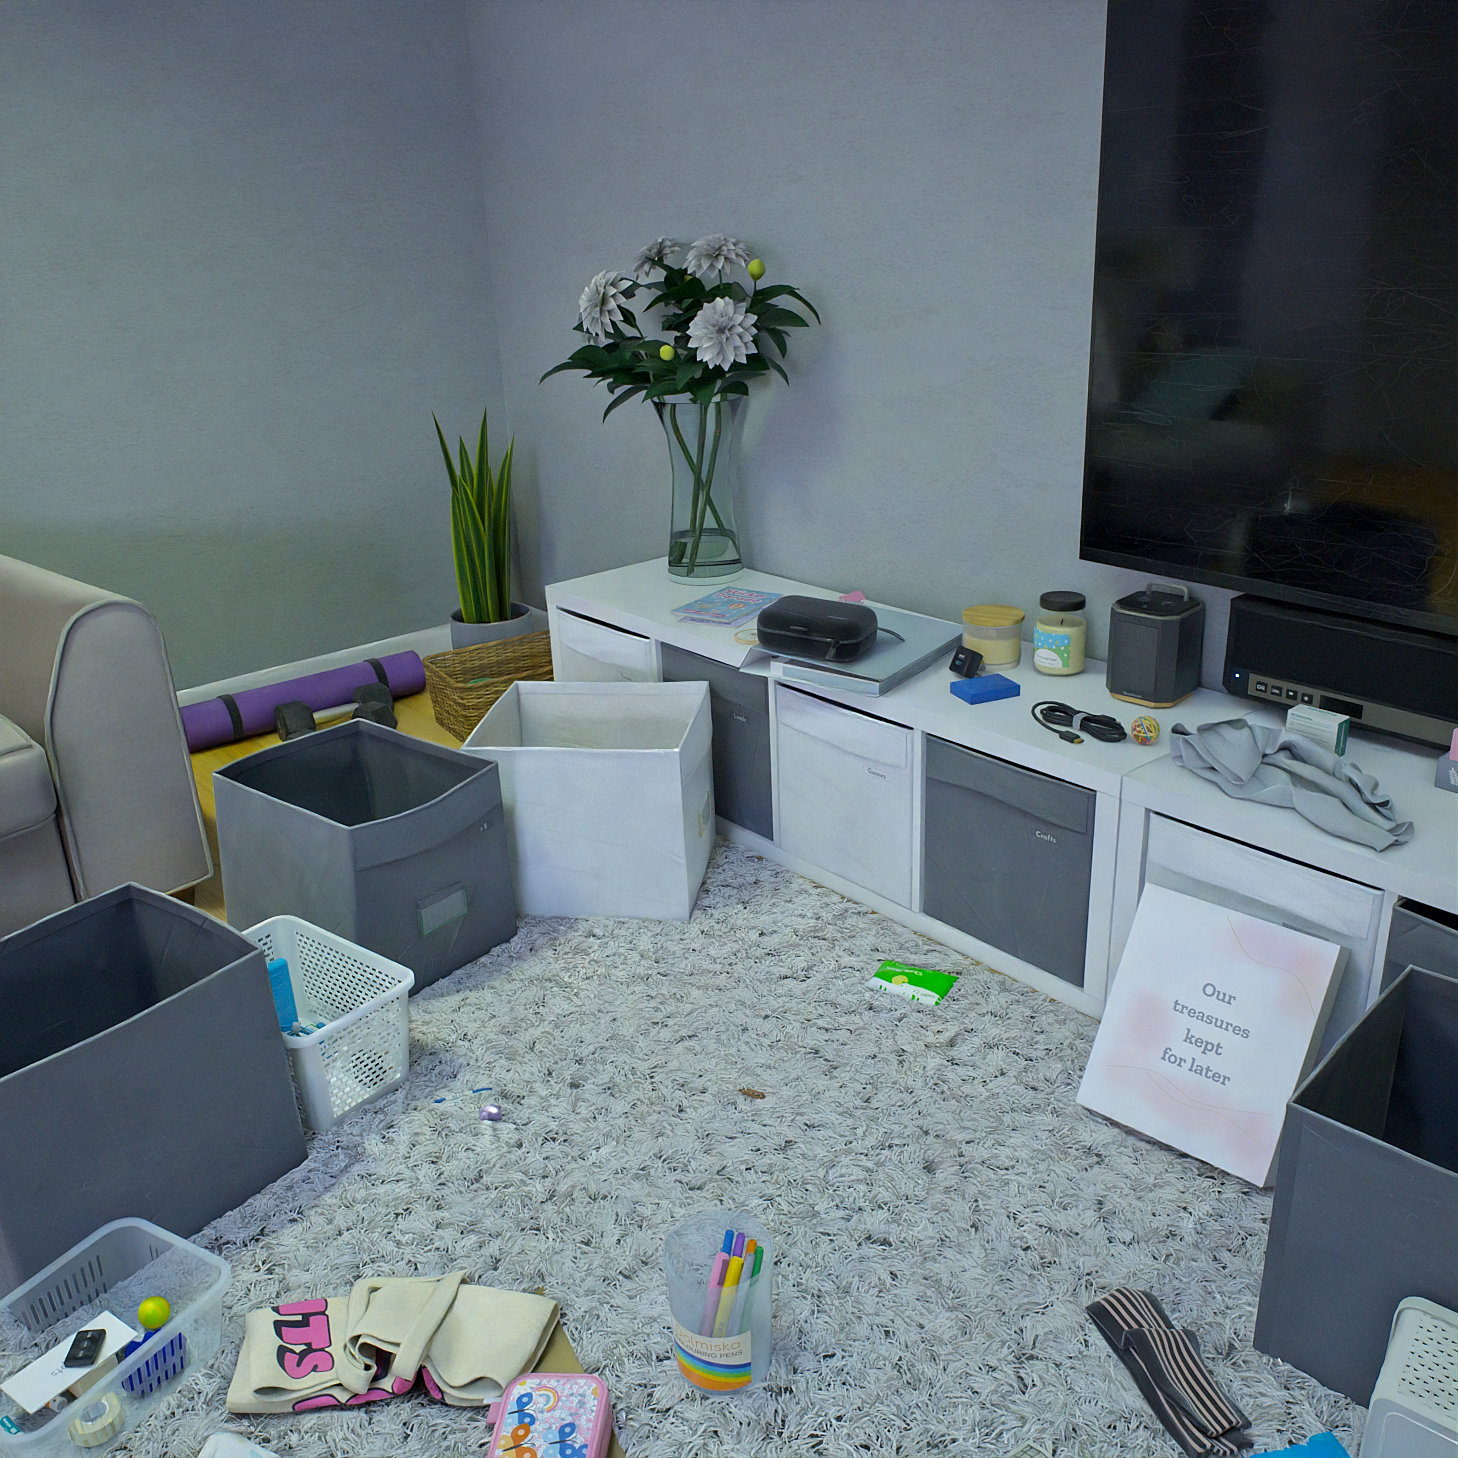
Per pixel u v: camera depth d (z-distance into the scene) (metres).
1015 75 2.160
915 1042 1.970
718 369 2.615
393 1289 1.506
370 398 3.372
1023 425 2.337
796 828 2.464
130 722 2.253
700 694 2.520
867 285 2.524
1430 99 1.645
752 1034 2.006
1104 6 2.012
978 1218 1.630
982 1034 1.983
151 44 2.845
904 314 2.474
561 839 2.306
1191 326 1.972
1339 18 1.700
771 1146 1.768
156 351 3.014
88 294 2.893
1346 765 1.711
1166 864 1.845
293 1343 1.466
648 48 2.807
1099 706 2.116
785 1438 1.347
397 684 3.438
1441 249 1.683
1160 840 1.845
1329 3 1.704
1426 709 1.833
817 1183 1.693
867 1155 1.750
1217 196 1.888
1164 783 1.837
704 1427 1.358
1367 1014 1.442
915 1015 2.040
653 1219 1.651
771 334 2.523
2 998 1.728
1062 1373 1.406
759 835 2.578
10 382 2.840
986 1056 1.927
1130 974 1.779
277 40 3.007
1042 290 2.233
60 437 2.931
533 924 2.325
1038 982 2.100
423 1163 1.761
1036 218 2.204
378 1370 1.431
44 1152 1.477
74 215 2.836
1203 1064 1.696
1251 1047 1.664
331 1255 1.605
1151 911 1.779
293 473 3.293
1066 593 2.243
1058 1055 1.926
